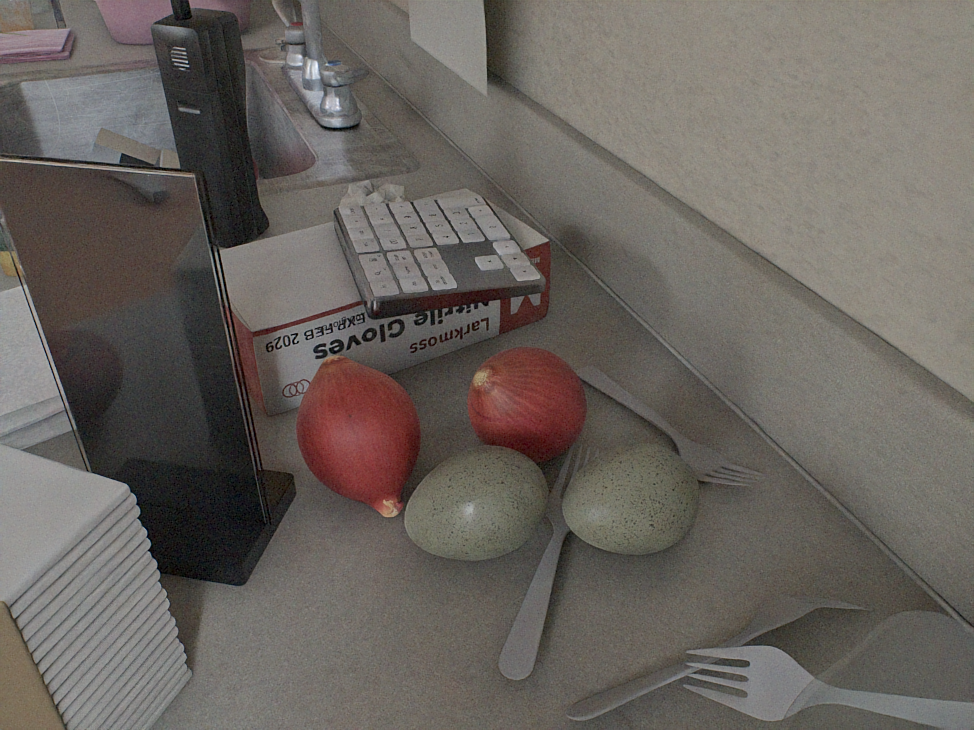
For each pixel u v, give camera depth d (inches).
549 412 19.11
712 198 22.92
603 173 26.60
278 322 21.20
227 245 29.91
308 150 38.78
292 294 22.34
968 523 16.38
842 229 18.77
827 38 17.97
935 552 17.32
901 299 17.67
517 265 22.81
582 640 16.64
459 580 17.87
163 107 49.99
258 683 15.85
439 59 35.64
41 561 11.88
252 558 17.90
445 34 34.27
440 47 35.18
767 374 21.16
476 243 23.85
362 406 18.35
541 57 30.47
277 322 21.20
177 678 15.47
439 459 21.01
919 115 16.28
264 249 24.44
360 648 16.48
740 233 22.13
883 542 18.63
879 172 17.47
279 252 24.29
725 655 15.12
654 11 23.50
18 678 11.81
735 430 21.95
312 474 20.56
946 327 16.77
